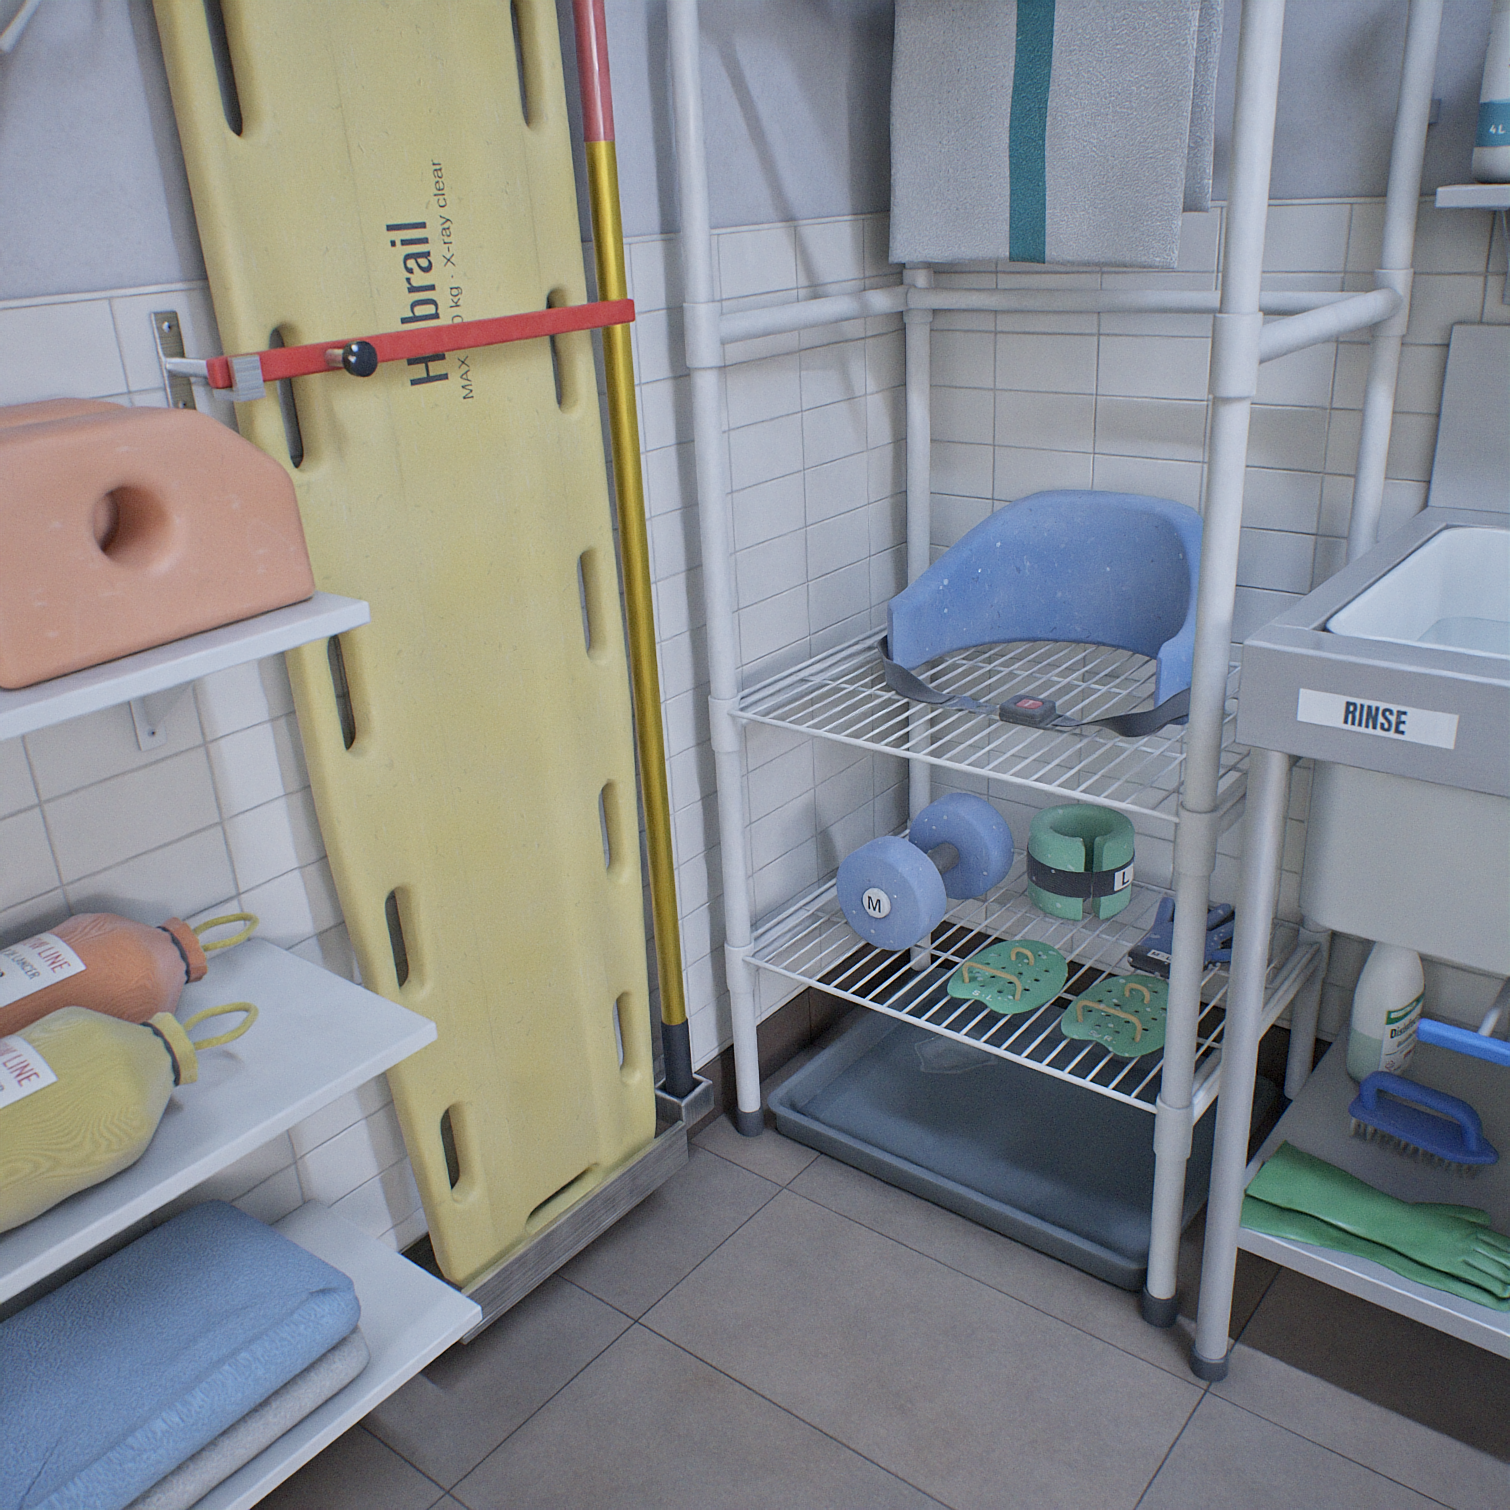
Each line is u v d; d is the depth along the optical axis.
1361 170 1.626
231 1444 1.172
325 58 1.182
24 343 1.106
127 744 1.242
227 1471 1.169
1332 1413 1.553
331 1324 1.225
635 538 1.607
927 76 1.717
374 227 1.247
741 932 1.920
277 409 1.206
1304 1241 1.516
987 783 2.240
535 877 1.551
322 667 1.287
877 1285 1.762
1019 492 2.032
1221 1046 1.692
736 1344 1.685
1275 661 1.254
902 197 1.792
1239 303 1.234
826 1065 2.132
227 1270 1.266
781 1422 1.577
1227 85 1.684
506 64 1.327
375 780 1.357
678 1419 1.588
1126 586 1.881
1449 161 1.569
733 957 1.932
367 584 1.309
